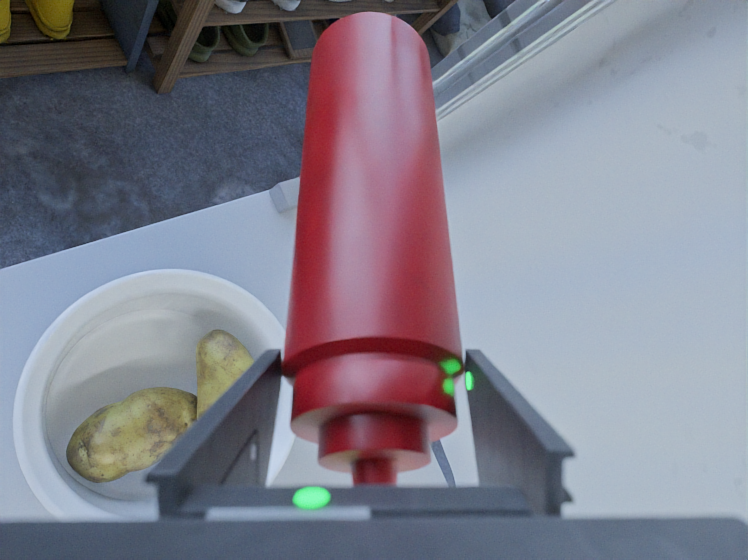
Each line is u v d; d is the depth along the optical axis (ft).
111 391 1.371
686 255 1.093
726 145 0.967
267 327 1.394
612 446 1.440
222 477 0.300
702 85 0.937
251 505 0.236
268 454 0.431
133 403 1.285
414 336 0.426
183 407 1.364
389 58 0.629
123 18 3.618
